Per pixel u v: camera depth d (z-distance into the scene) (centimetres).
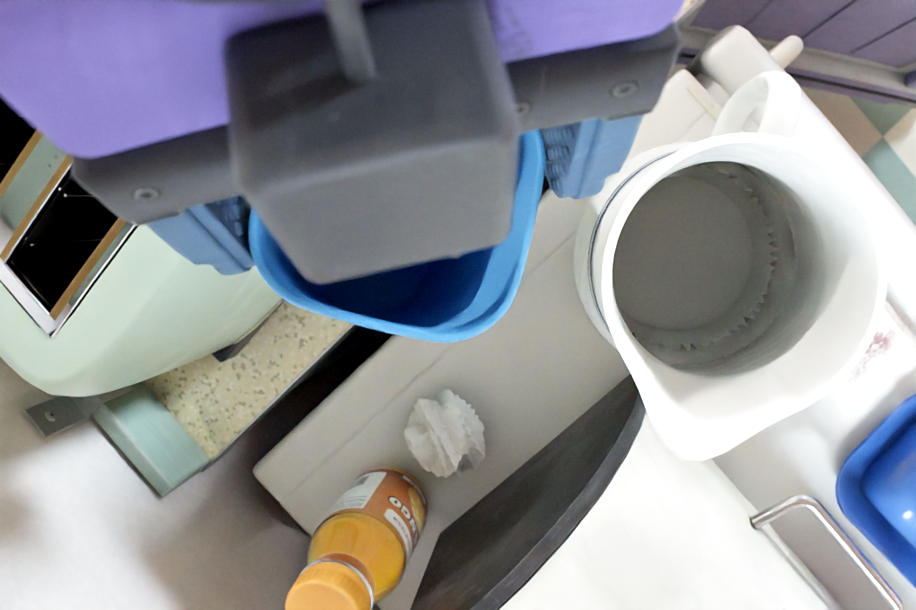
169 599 40.3
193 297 31.2
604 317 34.5
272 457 51.5
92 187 10.6
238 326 41.6
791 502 41.4
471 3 8.0
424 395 49.3
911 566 44.8
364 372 49.7
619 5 9.1
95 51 7.7
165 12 7.5
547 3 8.8
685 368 38.5
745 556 39.5
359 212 8.6
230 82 7.8
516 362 48.1
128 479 45.0
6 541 33.8
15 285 30.0
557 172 16.7
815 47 101.5
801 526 46.8
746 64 43.8
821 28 91.2
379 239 9.5
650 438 40.2
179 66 8.3
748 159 29.3
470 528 45.0
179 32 7.8
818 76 109.2
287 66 7.8
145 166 10.4
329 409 50.3
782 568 41.6
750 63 43.8
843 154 43.7
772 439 46.4
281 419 67.2
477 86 7.6
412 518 44.9
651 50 10.4
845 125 123.5
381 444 50.2
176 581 41.9
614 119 13.4
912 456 41.9
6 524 34.6
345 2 6.5
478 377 48.6
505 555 35.7
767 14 90.8
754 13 92.4
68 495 39.8
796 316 34.4
